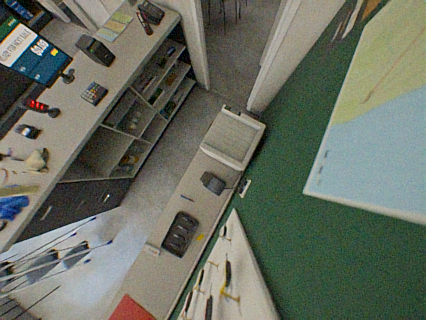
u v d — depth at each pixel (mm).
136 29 1012
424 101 118
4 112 1281
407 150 113
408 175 104
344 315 99
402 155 114
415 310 73
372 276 96
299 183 240
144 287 737
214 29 2189
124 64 951
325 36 611
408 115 125
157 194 1694
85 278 1511
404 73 150
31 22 2046
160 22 1025
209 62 2065
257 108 1759
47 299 1467
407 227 92
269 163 462
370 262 100
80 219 1158
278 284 170
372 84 189
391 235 97
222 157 641
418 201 92
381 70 185
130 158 1502
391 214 103
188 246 779
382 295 87
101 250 1568
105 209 1411
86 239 1589
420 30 157
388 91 159
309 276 139
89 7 1599
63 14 2115
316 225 163
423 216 86
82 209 1126
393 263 89
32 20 2045
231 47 2121
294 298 141
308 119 340
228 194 836
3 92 1221
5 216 726
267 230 260
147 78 1231
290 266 167
